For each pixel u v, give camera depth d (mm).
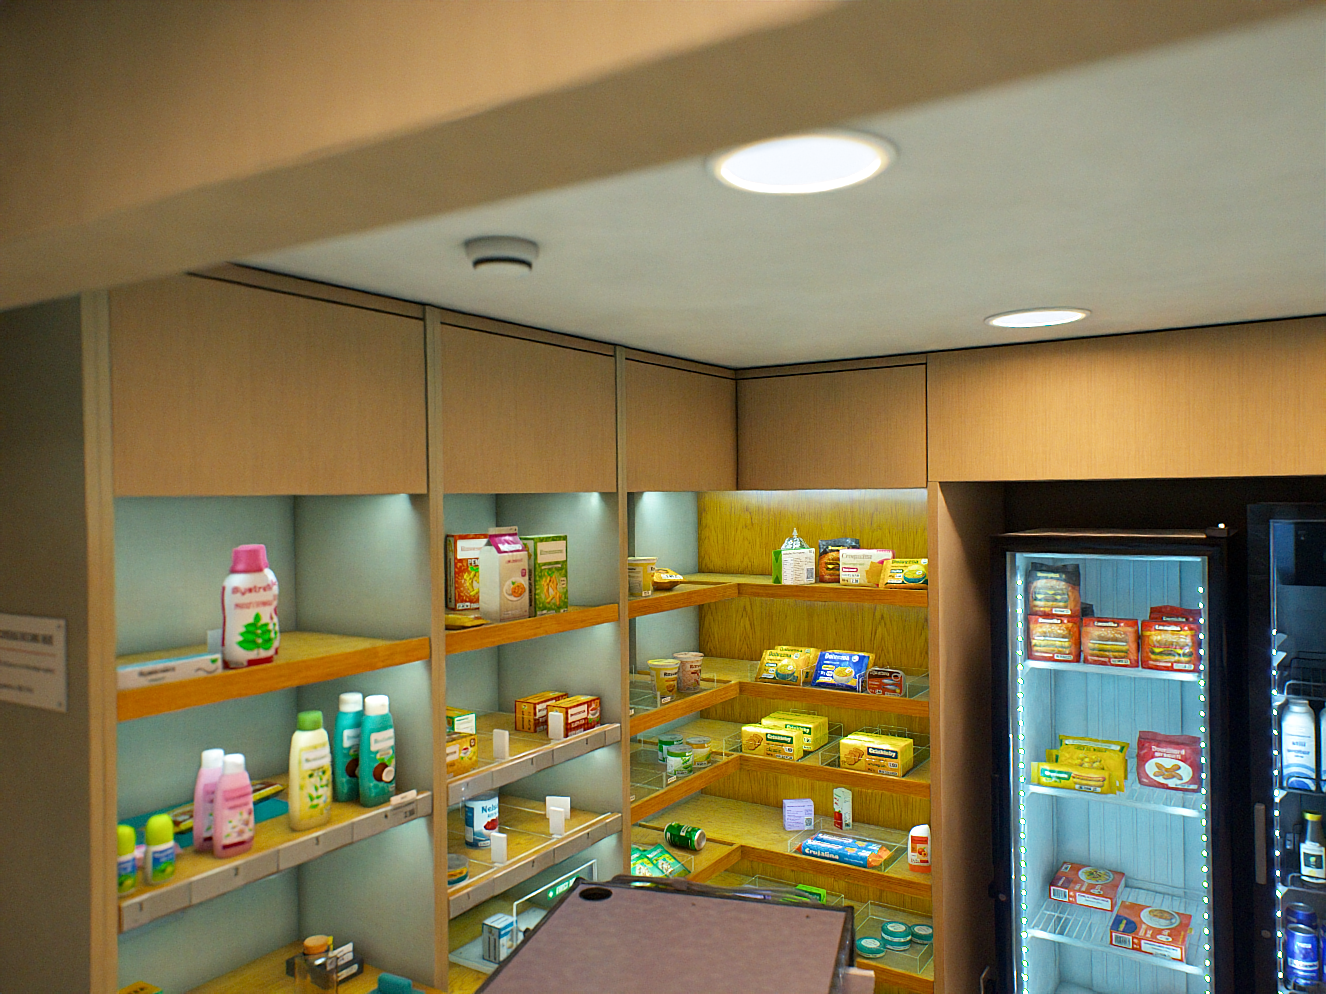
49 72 720
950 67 461
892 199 1273
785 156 1098
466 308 1974
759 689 2950
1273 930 2263
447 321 1964
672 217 1340
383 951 2001
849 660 2927
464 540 2448
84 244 767
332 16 558
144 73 657
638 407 2529
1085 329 2342
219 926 1991
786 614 3339
